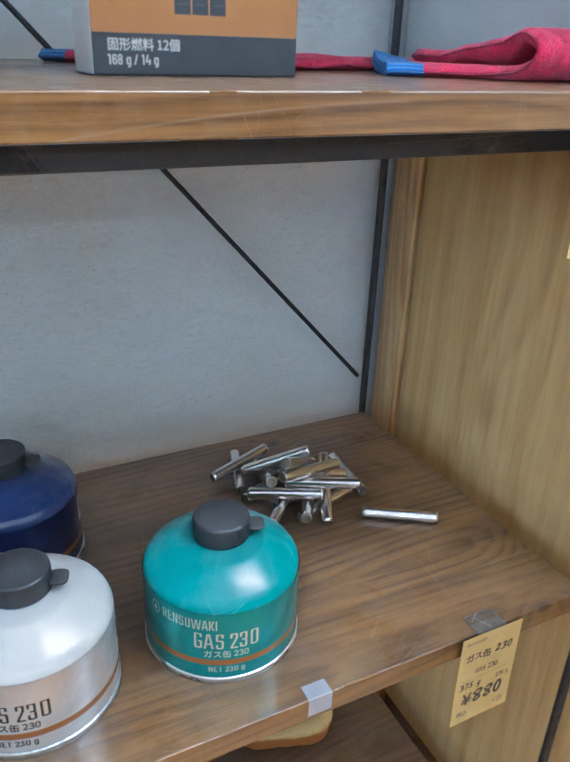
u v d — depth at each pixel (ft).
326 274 2.481
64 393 2.226
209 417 2.507
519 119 1.106
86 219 2.038
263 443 2.413
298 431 2.495
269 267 2.368
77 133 0.829
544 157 1.818
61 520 1.735
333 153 1.067
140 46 1.113
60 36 1.821
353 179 2.374
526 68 1.372
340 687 1.509
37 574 1.343
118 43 1.096
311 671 1.544
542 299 1.904
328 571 1.838
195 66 1.165
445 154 1.158
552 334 1.893
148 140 0.869
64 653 1.298
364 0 2.140
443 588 1.794
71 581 1.411
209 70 1.179
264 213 2.280
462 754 2.628
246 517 1.524
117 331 2.220
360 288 2.571
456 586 1.802
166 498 2.107
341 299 2.553
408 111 1.012
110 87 0.861
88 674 1.349
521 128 1.114
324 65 1.602
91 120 0.830
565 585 1.818
